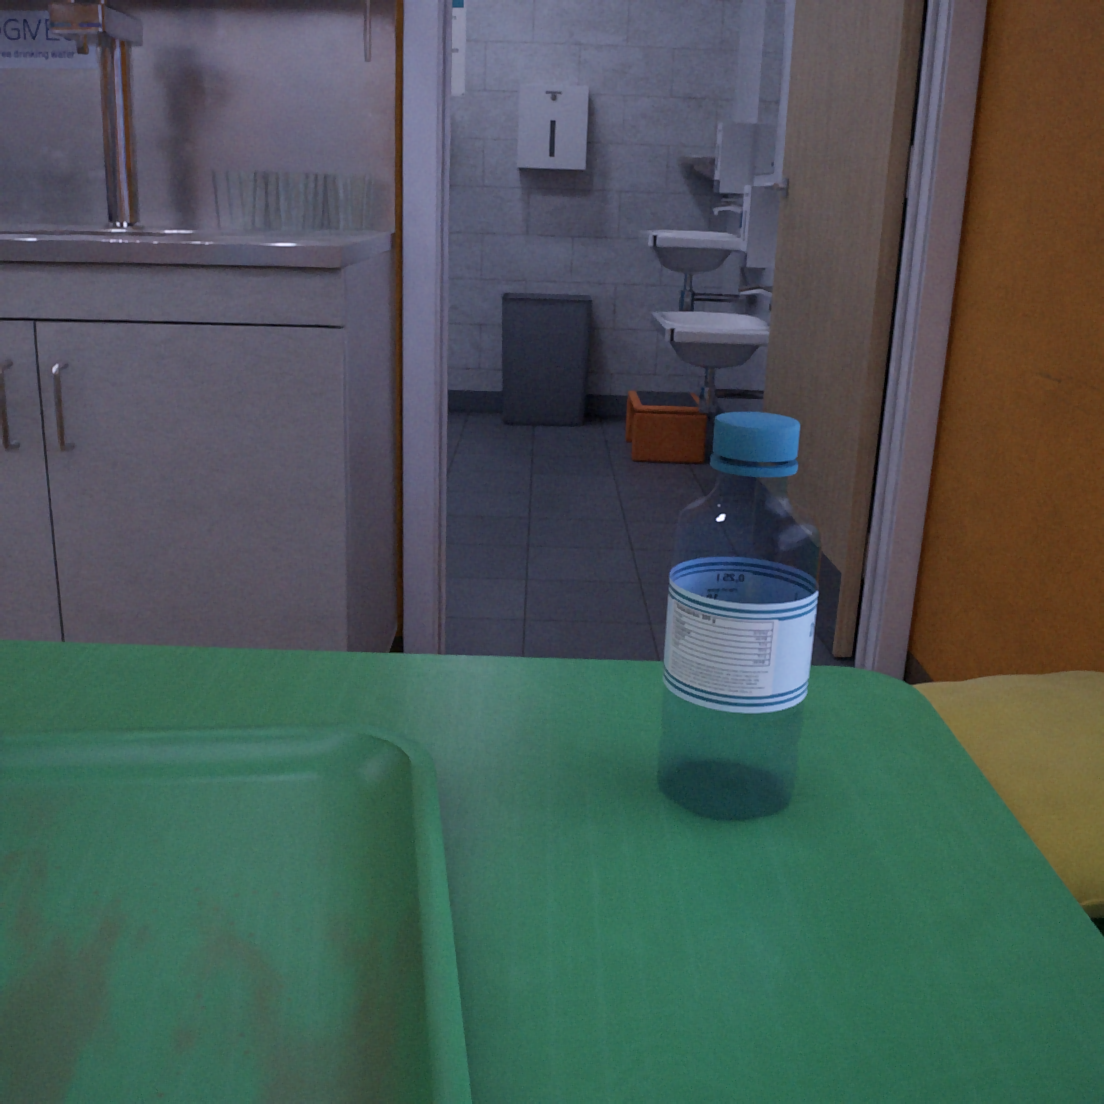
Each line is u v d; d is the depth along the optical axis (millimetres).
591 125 4934
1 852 413
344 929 379
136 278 1609
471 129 4938
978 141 2108
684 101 4906
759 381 4198
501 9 4794
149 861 412
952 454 2213
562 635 2667
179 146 2100
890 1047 336
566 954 375
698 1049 334
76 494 1702
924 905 407
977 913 403
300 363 1646
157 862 412
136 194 1947
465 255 5096
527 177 4998
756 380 4257
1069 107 1732
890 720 555
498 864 425
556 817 459
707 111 4918
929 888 418
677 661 453
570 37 4828
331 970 358
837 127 2611
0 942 363
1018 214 1922
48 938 367
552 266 5111
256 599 1751
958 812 471
